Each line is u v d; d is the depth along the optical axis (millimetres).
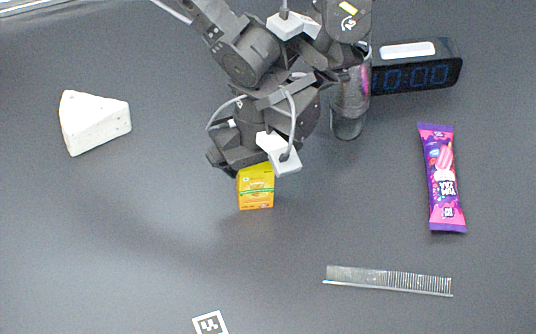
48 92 1889
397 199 1779
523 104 1884
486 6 2003
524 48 1950
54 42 1949
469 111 1874
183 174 1802
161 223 1752
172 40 1952
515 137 1846
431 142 1802
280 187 1790
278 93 1550
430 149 1796
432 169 1774
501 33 1968
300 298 1683
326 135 1845
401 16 1987
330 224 1753
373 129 1853
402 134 1848
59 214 1759
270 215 1762
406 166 1813
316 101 1570
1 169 1804
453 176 1772
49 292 1684
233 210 1766
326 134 1846
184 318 1663
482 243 1736
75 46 1944
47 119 1859
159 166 1810
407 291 1685
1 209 1763
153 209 1766
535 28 1976
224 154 1639
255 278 1701
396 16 1987
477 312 1672
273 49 1534
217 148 1666
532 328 1657
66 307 1671
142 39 1953
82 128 1771
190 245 1731
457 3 2005
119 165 1810
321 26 1555
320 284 1696
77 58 1930
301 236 1741
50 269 1706
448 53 1834
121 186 1788
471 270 1710
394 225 1753
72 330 1651
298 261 1717
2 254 1719
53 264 1711
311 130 1601
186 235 1741
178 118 1862
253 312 1670
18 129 1847
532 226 1754
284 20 1513
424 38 1851
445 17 1987
